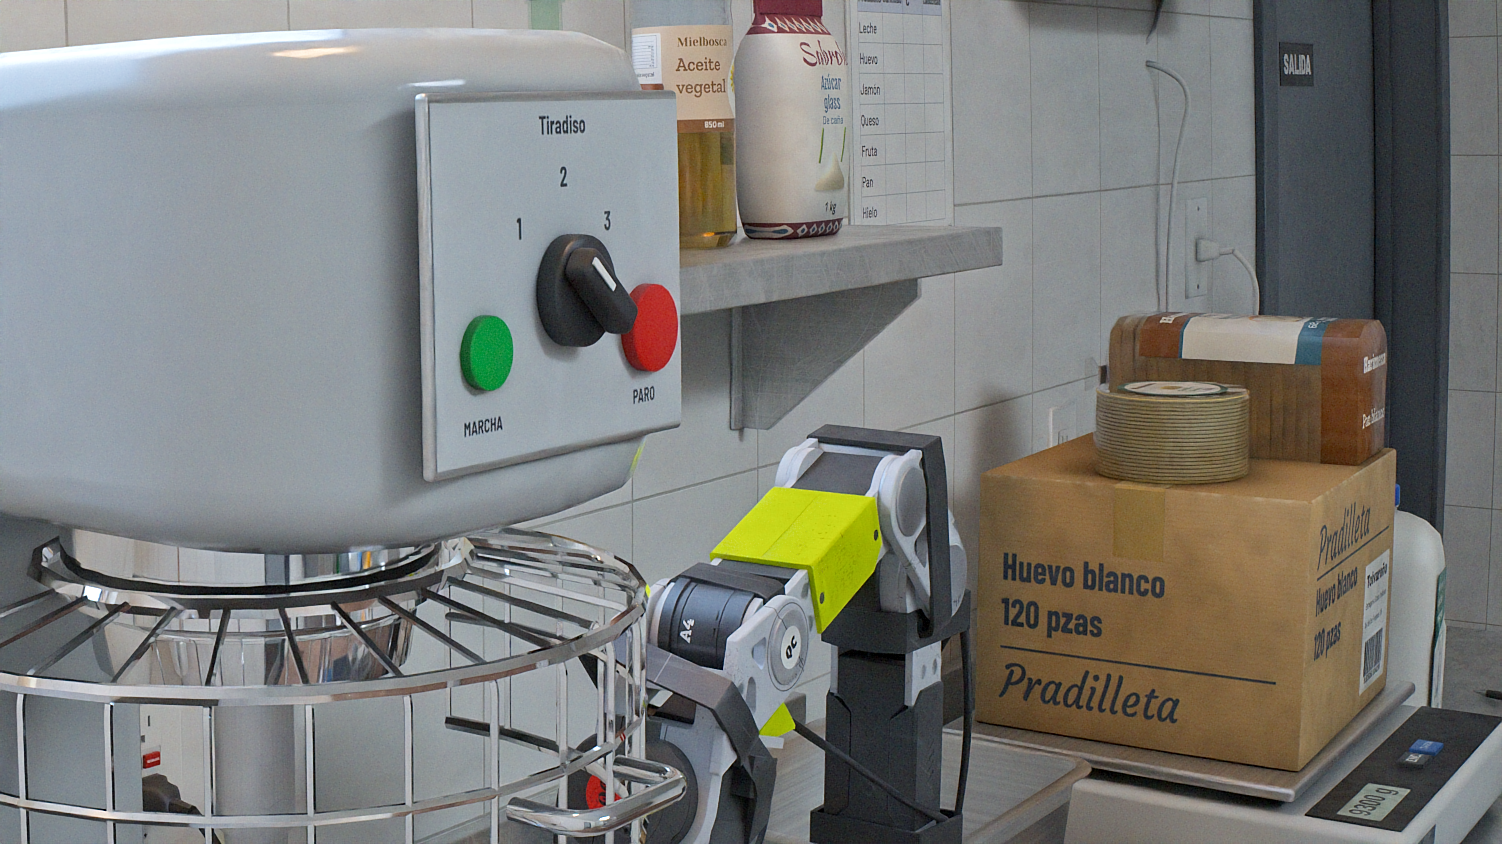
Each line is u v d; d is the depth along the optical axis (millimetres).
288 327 644
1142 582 1728
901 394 1990
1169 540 1707
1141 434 1744
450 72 650
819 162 1595
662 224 710
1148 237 2410
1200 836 1649
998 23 2116
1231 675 1667
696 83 1495
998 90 2118
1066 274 2246
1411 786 1614
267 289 644
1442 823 1580
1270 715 1641
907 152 1976
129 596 731
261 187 642
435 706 1537
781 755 1710
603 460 701
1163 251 2445
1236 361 1829
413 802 658
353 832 1484
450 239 636
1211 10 2548
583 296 661
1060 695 1794
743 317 1781
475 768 1571
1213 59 2554
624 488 1684
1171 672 1710
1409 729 1766
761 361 1770
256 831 793
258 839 796
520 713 1605
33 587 945
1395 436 3426
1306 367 1777
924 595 1151
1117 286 2347
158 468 667
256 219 644
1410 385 3399
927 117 2002
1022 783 1631
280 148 640
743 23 1782
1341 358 1750
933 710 1174
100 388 683
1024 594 1817
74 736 964
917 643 1160
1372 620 1780
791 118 1585
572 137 675
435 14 1512
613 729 709
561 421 675
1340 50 3270
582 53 694
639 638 736
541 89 672
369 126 639
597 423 689
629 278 698
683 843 1013
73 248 689
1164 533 1710
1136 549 1731
